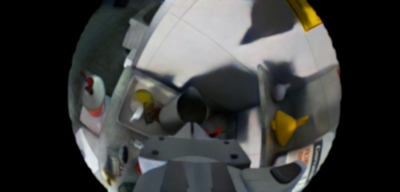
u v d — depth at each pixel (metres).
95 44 1.093
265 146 0.288
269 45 0.404
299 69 0.453
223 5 0.317
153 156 0.093
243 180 0.053
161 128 0.579
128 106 0.512
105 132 0.400
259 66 0.428
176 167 0.058
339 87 0.267
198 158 0.088
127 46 0.803
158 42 0.467
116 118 0.459
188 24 0.393
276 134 0.337
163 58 0.539
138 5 1.742
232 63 0.513
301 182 0.152
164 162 0.091
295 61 0.426
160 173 0.055
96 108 0.711
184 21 0.384
